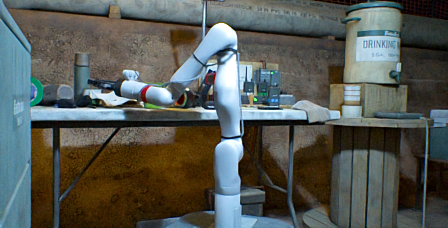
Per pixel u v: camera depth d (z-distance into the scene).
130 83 1.438
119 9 2.935
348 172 2.171
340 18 3.766
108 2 2.899
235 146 1.326
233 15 3.312
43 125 1.406
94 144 2.439
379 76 2.096
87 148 2.411
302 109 1.840
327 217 2.402
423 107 3.841
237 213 1.335
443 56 3.935
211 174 2.706
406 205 2.865
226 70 1.356
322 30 3.723
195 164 2.674
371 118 2.008
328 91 3.332
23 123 0.632
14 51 0.512
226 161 1.316
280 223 1.496
